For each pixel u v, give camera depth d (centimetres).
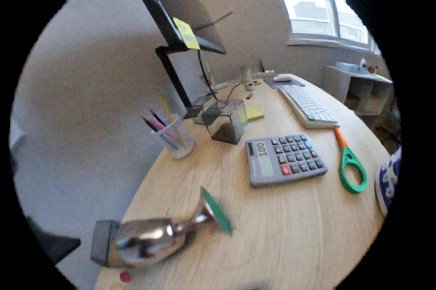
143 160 28.8
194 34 11.5
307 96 21.2
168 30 7.3
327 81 44.0
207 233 11.1
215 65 84.9
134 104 26.2
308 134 15.5
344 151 7.8
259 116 25.5
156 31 28.8
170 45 8.9
